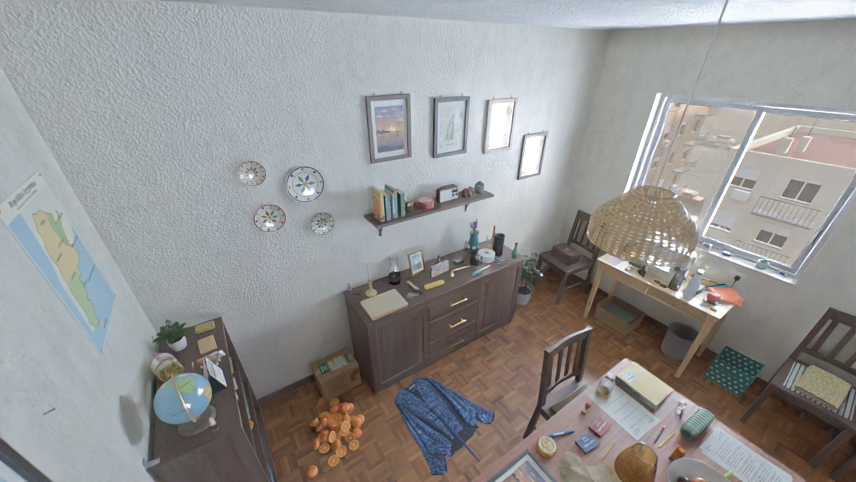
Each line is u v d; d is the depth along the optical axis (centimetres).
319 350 274.3
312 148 200.9
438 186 268.9
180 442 140.4
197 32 150.6
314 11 171.7
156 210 171.0
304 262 231.3
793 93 220.7
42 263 109.0
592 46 297.8
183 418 133.4
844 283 225.7
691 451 162.1
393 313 237.0
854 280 221.6
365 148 219.8
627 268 299.8
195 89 158.9
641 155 318.0
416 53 211.1
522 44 254.0
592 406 182.4
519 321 347.8
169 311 195.9
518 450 162.0
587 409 178.3
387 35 196.7
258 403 253.5
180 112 159.5
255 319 229.4
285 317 242.2
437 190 257.9
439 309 265.9
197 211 181.5
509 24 240.0
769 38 222.6
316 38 177.3
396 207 232.6
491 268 287.4
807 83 214.5
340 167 215.9
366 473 221.4
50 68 131.6
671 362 302.7
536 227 374.7
